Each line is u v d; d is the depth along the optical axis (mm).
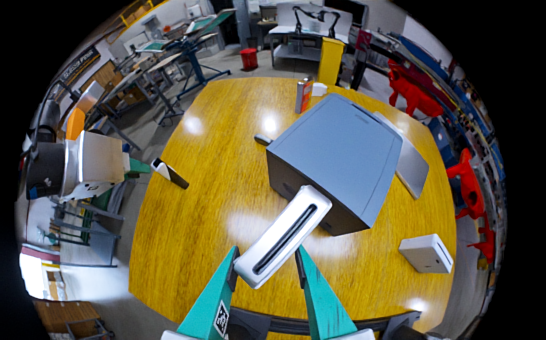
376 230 301
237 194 359
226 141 408
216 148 405
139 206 1442
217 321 56
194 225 350
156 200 383
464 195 378
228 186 368
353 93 440
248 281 82
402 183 322
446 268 135
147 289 315
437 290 207
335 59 433
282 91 458
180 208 366
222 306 66
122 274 1239
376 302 253
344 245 303
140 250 347
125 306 1122
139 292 313
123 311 1102
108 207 1283
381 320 218
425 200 297
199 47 2515
